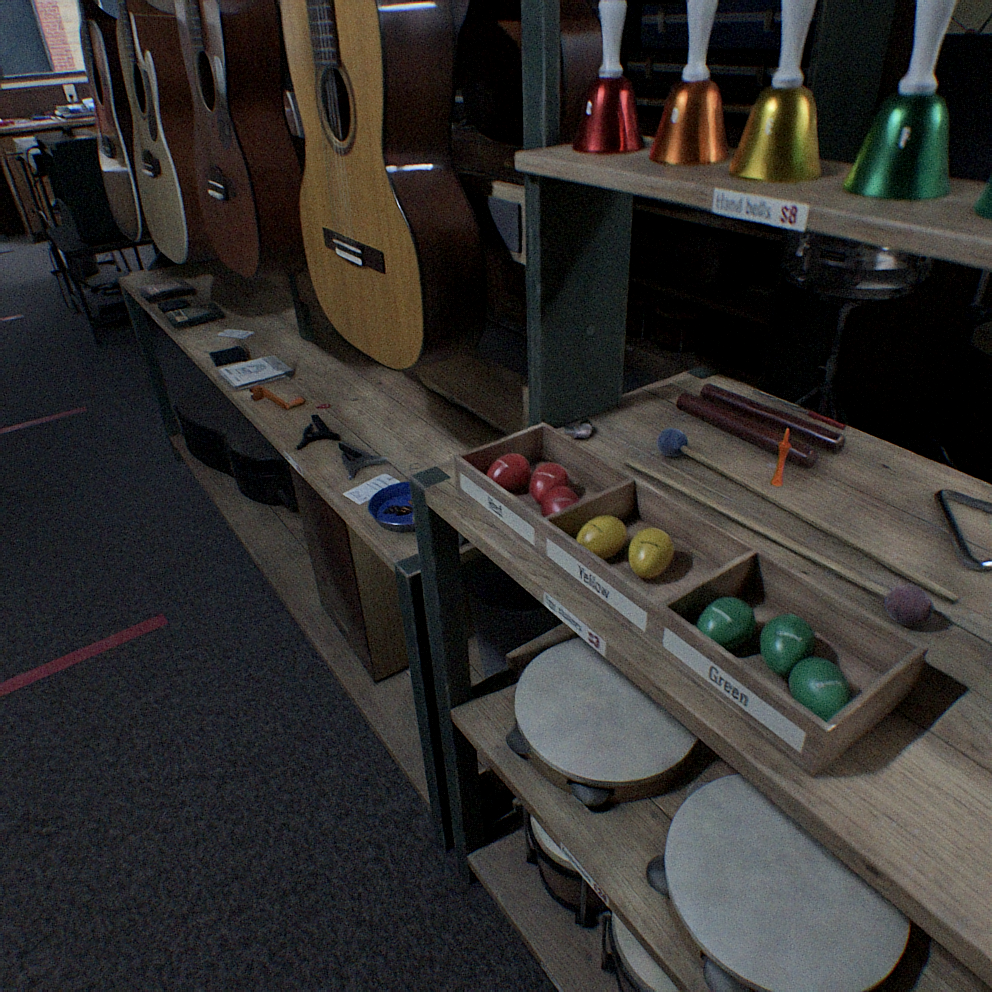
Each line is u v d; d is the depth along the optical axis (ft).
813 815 1.589
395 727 4.830
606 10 2.239
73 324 12.796
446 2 2.601
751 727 1.773
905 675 1.740
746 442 2.944
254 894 4.250
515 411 3.524
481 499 2.541
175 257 5.405
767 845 2.632
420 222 2.821
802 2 1.764
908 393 8.344
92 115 17.511
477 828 4.009
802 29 1.803
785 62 1.854
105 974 3.898
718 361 9.341
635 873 2.718
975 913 1.391
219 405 7.782
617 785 2.900
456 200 2.919
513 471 2.594
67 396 10.237
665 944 2.503
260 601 6.433
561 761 2.966
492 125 3.217
